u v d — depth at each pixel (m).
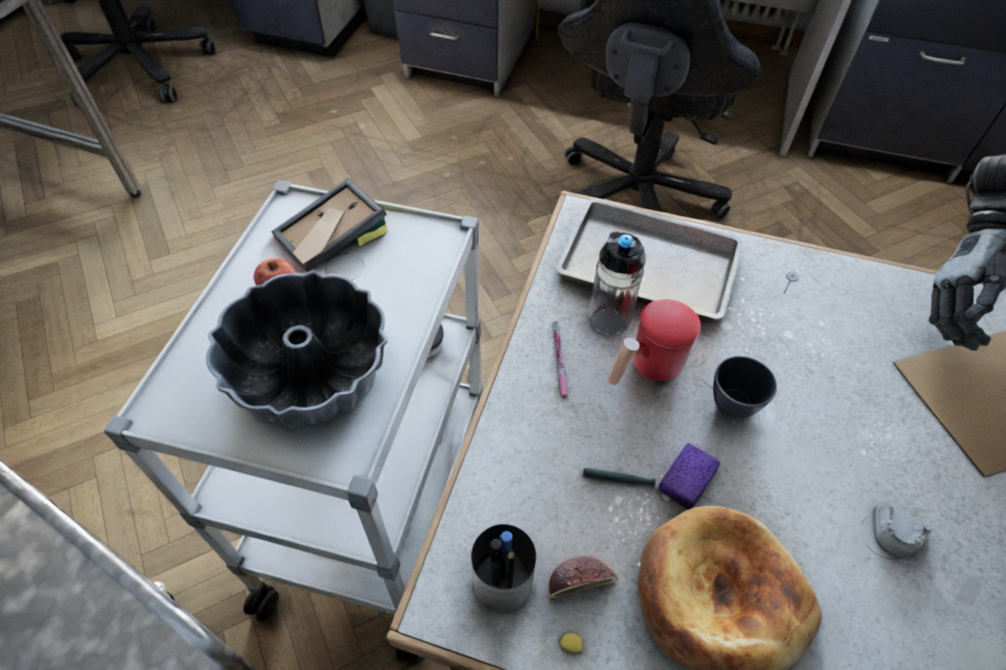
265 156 2.765
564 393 1.082
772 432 1.054
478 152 2.795
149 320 2.258
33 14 2.048
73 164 2.721
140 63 2.948
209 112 2.934
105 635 0.975
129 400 1.066
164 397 1.081
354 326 1.142
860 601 0.904
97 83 3.049
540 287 1.226
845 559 0.937
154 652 0.962
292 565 1.512
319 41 3.070
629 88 1.839
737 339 1.160
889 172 2.742
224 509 1.295
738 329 1.173
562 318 1.184
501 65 2.945
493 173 2.718
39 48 3.207
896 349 1.151
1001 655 0.867
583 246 1.287
